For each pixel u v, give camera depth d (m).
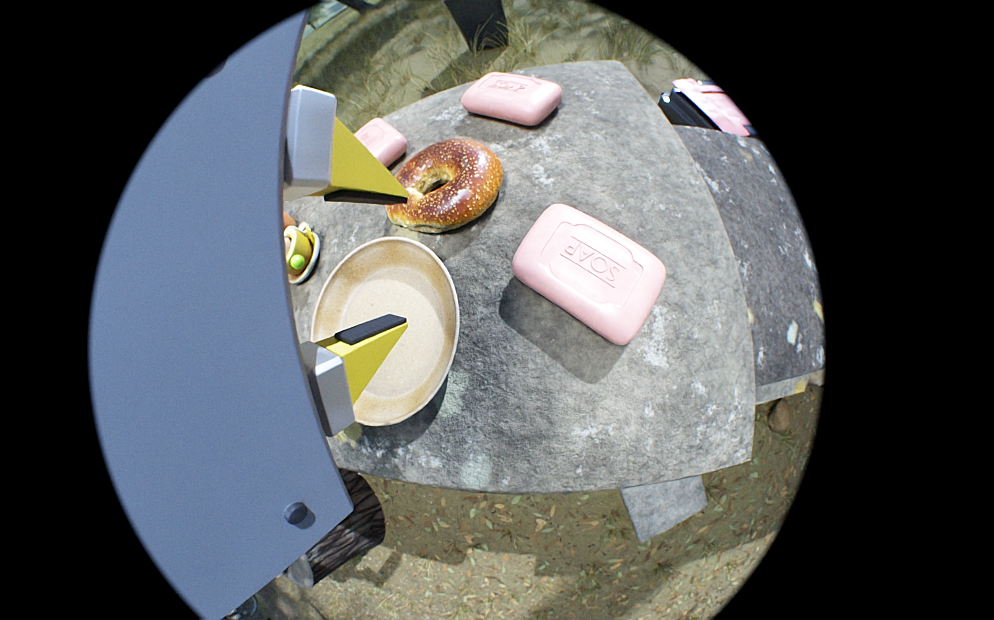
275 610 1.636
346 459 0.214
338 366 0.063
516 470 0.159
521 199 0.169
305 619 1.360
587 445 0.143
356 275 0.208
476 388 0.173
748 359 0.101
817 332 0.093
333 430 0.067
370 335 0.079
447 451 0.178
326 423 0.064
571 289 0.130
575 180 0.154
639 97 0.128
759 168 0.119
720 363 0.111
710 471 0.108
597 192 0.148
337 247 0.237
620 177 0.141
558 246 0.133
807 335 0.103
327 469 0.052
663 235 0.129
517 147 0.172
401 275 0.198
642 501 0.600
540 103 0.143
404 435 0.192
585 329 0.150
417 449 0.187
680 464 0.117
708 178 0.159
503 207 0.174
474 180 0.153
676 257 0.126
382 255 0.196
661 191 0.128
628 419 0.135
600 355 0.145
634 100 0.130
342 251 0.233
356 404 0.194
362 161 0.052
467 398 0.175
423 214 0.172
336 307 0.215
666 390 0.127
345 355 0.068
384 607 0.974
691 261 0.121
